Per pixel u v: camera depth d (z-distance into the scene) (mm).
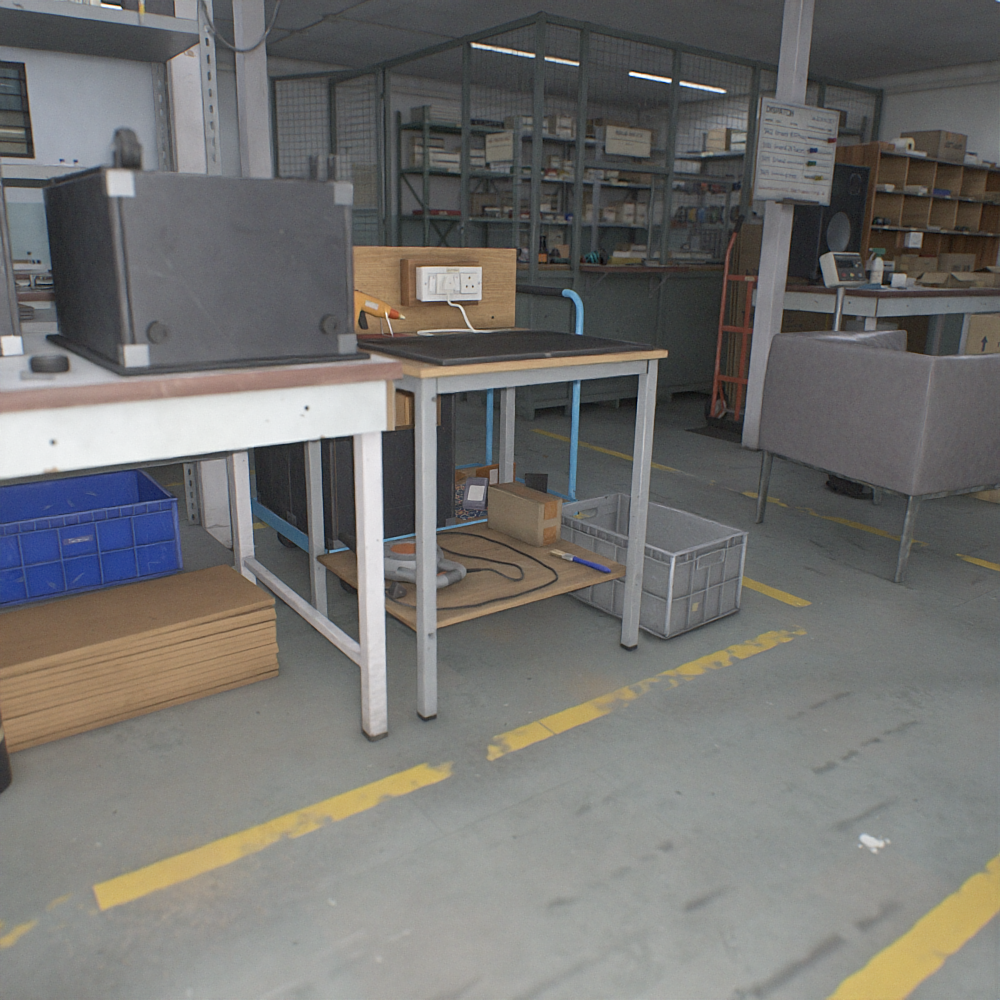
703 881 1421
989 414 2668
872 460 2731
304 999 1179
